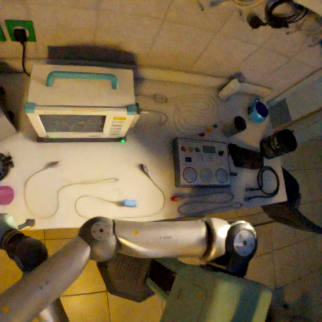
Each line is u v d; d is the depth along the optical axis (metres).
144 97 0.846
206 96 0.952
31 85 0.500
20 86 0.696
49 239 1.381
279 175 0.987
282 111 2.075
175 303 0.526
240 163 0.882
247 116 1.008
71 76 0.490
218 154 0.836
